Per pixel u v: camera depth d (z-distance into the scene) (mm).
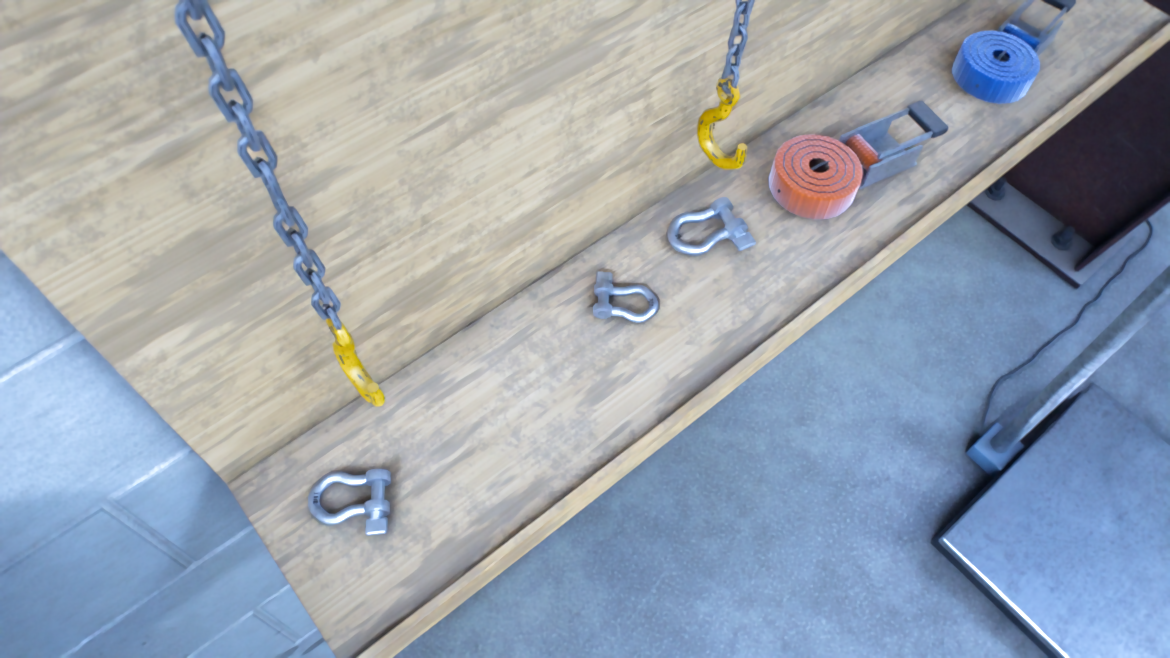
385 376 853
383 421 830
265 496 787
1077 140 1783
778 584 1503
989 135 1050
